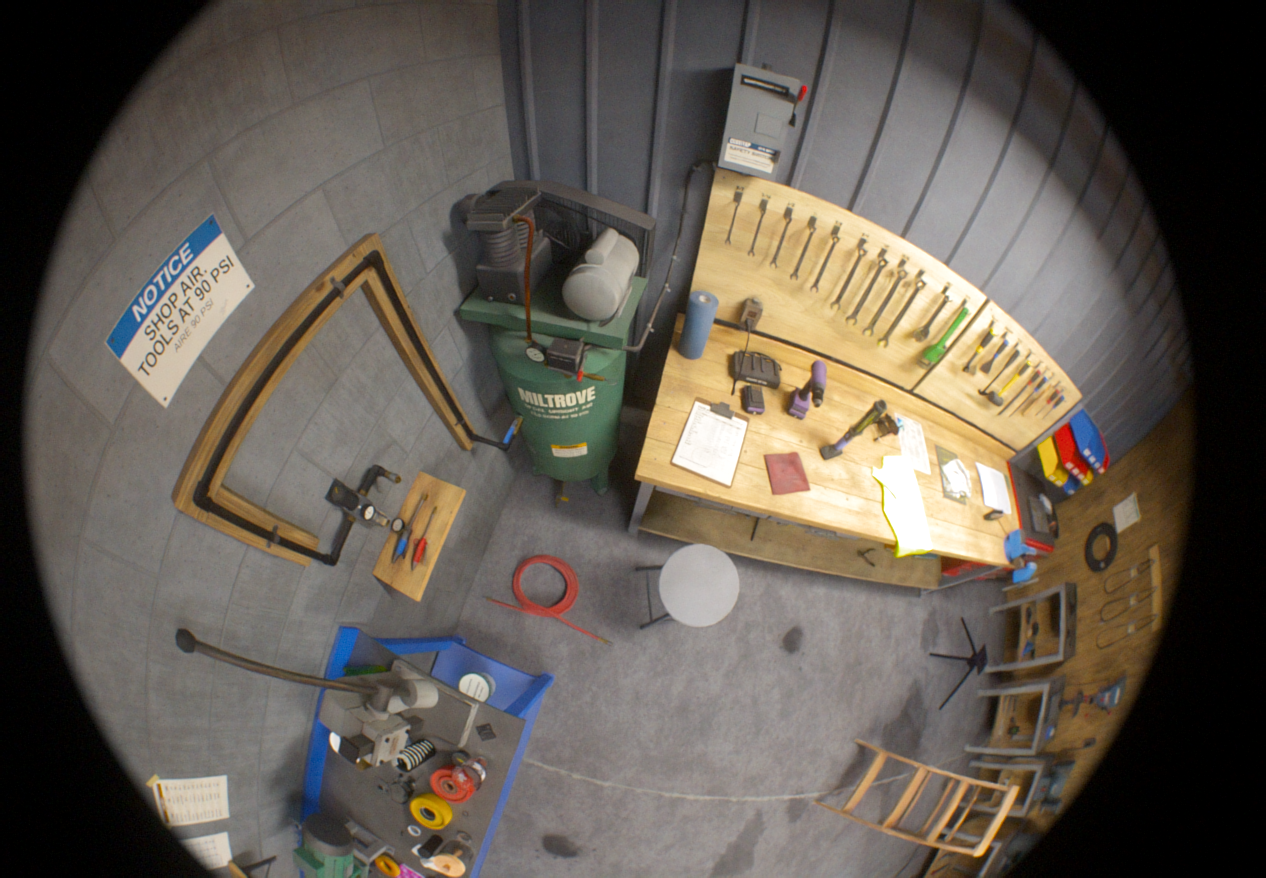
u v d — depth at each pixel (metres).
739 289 1.178
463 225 0.905
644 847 0.912
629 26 0.485
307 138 0.295
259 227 0.305
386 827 0.414
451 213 0.828
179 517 0.247
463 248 0.955
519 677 1.343
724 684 1.461
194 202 0.146
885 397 1.304
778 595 1.708
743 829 0.932
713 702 1.410
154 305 0.145
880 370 1.199
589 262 0.827
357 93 0.325
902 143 0.490
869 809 0.804
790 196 0.804
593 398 1.197
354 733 0.364
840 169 0.675
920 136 0.433
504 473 1.856
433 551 0.940
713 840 0.909
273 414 0.475
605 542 1.877
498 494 1.839
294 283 0.440
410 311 0.778
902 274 0.822
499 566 1.783
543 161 0.966
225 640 0.312
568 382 1.073
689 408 1.254
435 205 0.749
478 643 1.552
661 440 1.183
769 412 1.257
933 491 1.075
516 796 1.087
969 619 1.418
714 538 1.726
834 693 1.358
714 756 1.236
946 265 0.708
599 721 1.366
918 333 0.923
